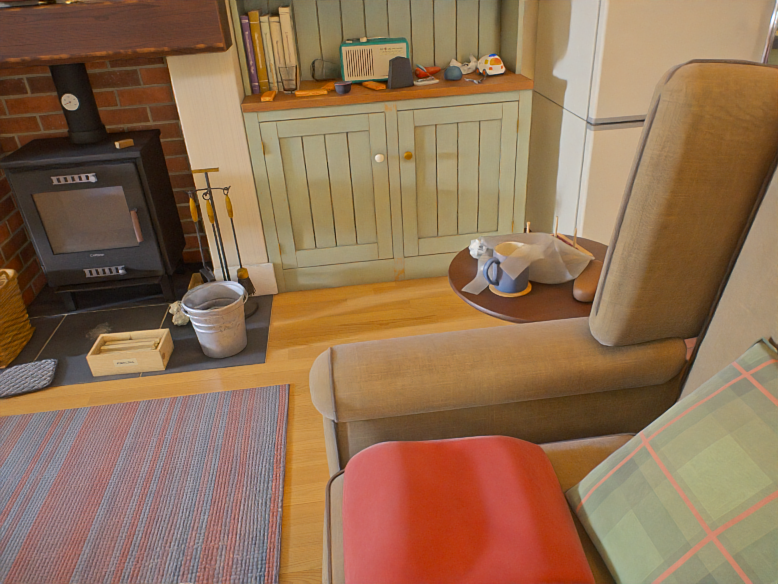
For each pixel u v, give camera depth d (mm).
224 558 1417
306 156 2282
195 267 2806
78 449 1772
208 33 1868
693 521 718
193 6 1827
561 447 1045
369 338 2209
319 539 1455
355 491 921
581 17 2077
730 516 690
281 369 2072
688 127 837
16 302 2238
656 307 982
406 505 862
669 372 1044
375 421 1048
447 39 2489
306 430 1795
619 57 1975
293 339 2232
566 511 893
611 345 1020
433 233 2503
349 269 2535
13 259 2492
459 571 784
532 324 1083
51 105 2440
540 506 869
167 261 2428
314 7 2373
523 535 825
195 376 2065
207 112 2156
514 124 2304
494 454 955
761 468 696
